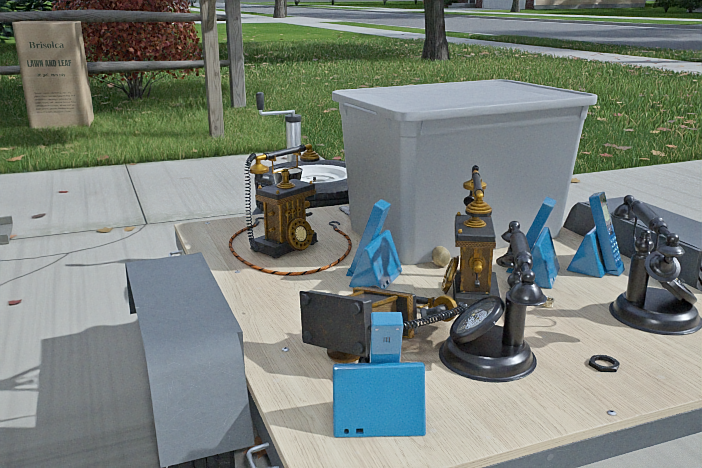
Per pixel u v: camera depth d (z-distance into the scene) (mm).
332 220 1971
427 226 1618
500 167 1649
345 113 1758
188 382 1088
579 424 1039
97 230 3014
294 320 1368
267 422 1046
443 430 1024
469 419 1050
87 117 5095
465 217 1460
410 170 1543
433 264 1650
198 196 3548
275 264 1651
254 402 1127
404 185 1563
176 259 1446
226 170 4072
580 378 1163
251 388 1136
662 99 6188
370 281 1493
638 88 7017
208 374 1099
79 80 4990
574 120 1695
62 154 4345
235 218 1990
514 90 1834
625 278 1568
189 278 1349
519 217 1737
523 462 999
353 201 1836
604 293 1490
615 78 8117
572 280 1557
